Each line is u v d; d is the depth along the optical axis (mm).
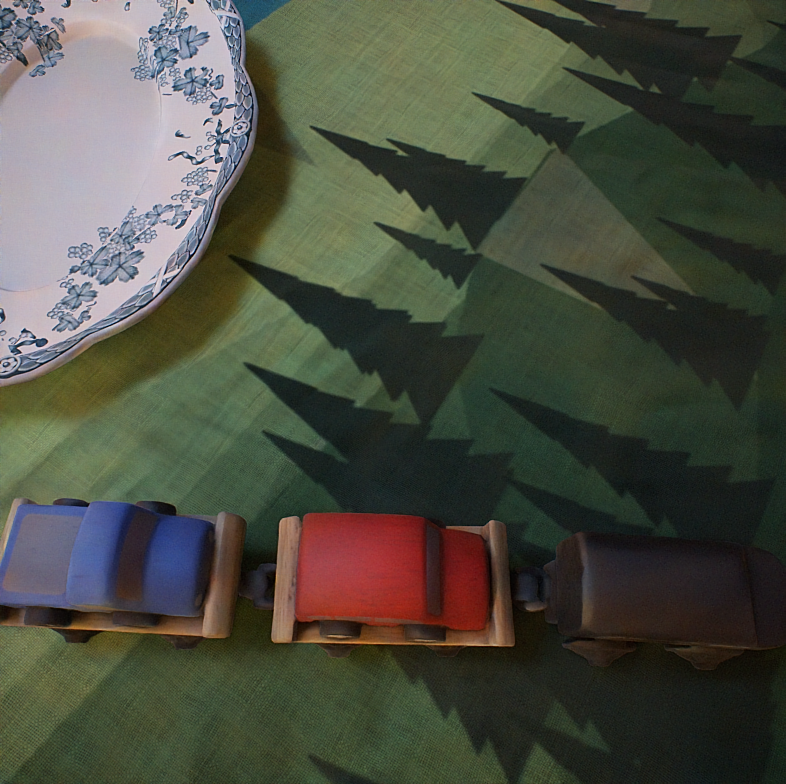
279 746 172
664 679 180
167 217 223
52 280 224
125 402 213
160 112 258
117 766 169
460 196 253
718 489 204
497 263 239
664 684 180
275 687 178
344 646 168
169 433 209
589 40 292
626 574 147
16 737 171
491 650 183
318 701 176
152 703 175
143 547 150
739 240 246
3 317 207
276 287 233
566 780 170
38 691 176
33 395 213
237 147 229
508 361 222
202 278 234
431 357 222
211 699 176
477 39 291
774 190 257
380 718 175
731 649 165
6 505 198
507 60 286
